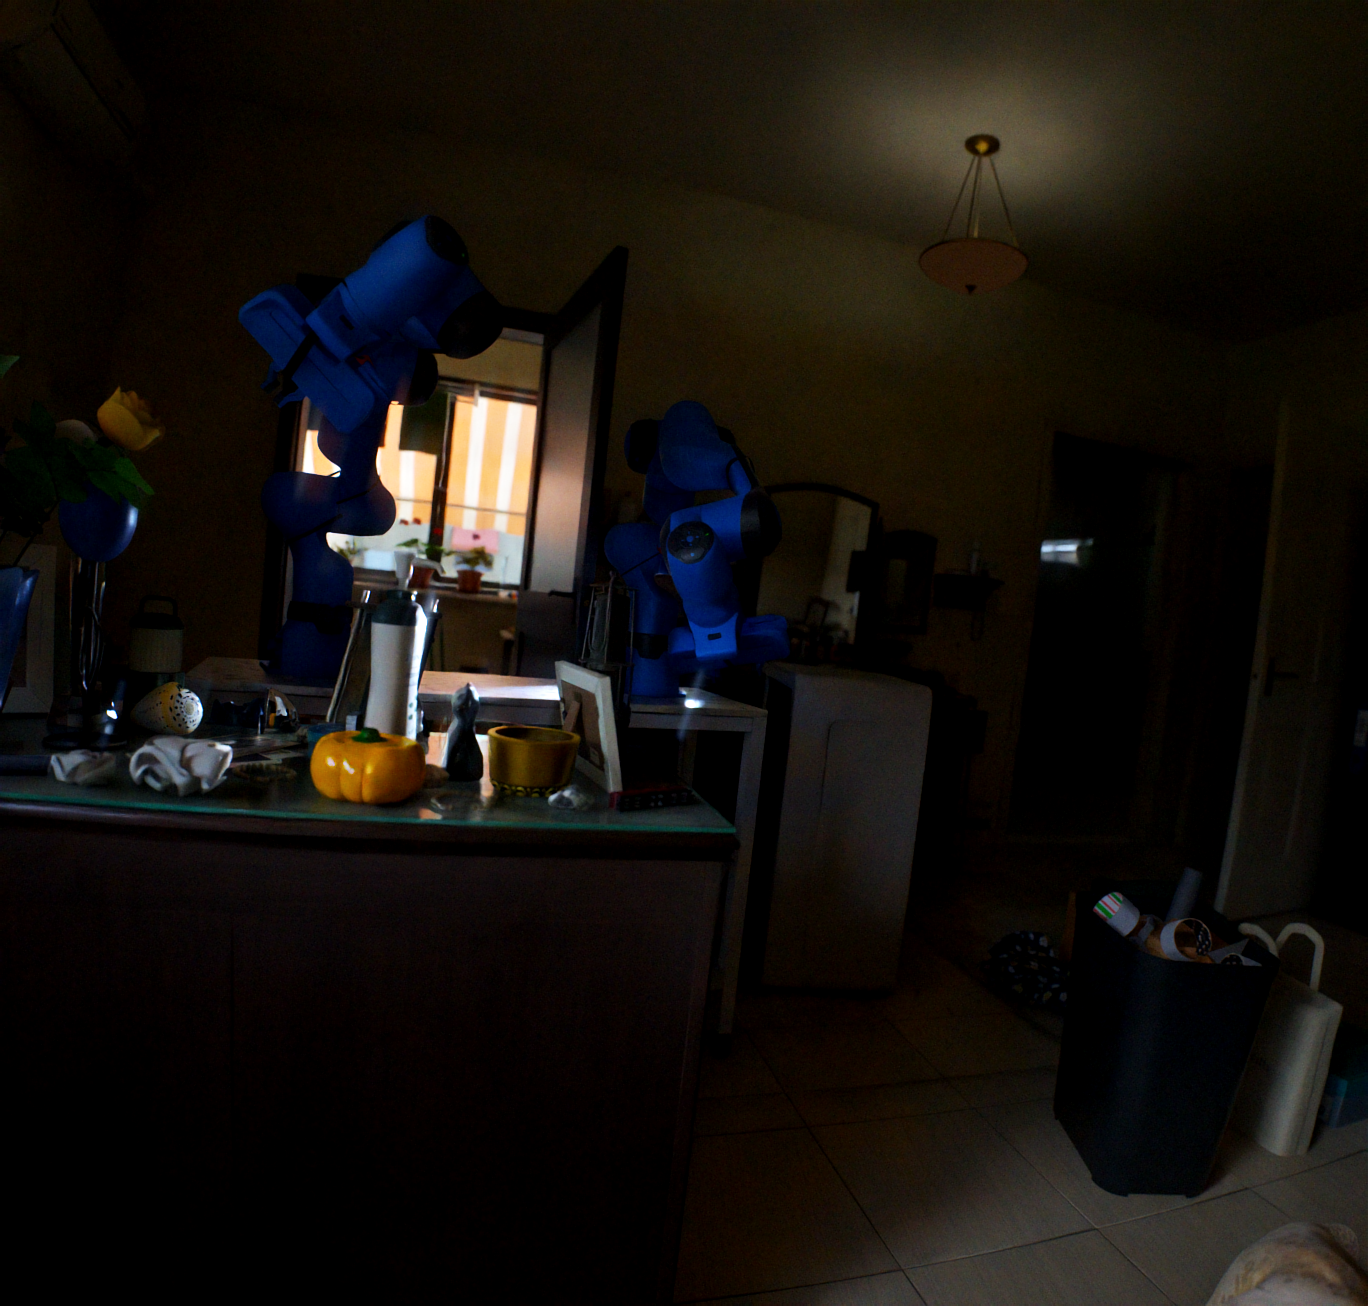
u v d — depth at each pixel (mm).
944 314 3840
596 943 885
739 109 2827
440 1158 856
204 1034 778
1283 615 3119
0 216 1993
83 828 734
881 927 2208
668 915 903
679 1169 934
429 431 4625
